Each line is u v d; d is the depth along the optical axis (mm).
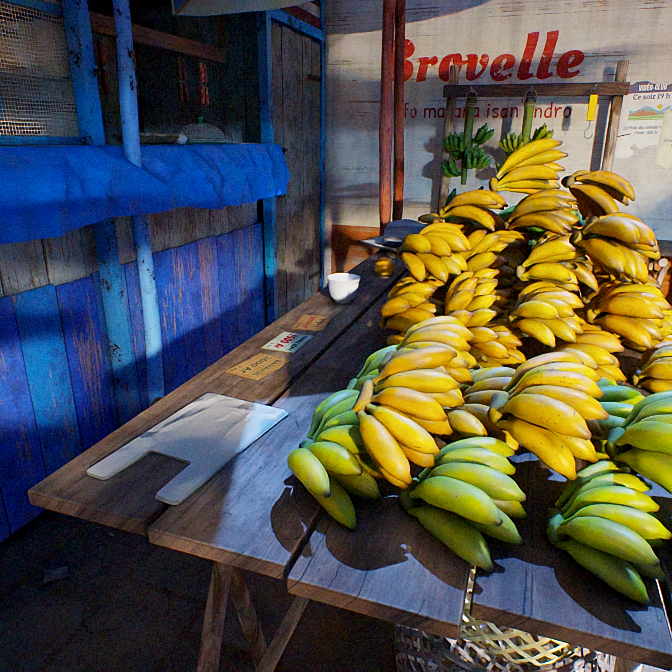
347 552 584
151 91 4370
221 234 3015
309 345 1165
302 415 873
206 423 834
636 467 589
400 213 2724
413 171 3960
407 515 643
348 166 4103
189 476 703
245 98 4143
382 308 1048
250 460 750
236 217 3177
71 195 1790
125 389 2295
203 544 597
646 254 1031
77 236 2067
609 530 521
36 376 1933
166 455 754
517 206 1394
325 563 569
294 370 1039
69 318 2041
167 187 2155
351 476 651
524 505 664
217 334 3076
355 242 4270
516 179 1504
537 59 3491
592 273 1412
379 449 574
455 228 1223
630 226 924
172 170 2273
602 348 940
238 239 3167
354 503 663
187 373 2836
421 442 574
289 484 699
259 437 807
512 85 3390
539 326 952
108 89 2435
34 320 1896
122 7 1876
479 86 3451
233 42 4032
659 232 3574
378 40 3760
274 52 3196
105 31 2283
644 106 3383
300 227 3875
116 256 2142
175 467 731
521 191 1561
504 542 603
